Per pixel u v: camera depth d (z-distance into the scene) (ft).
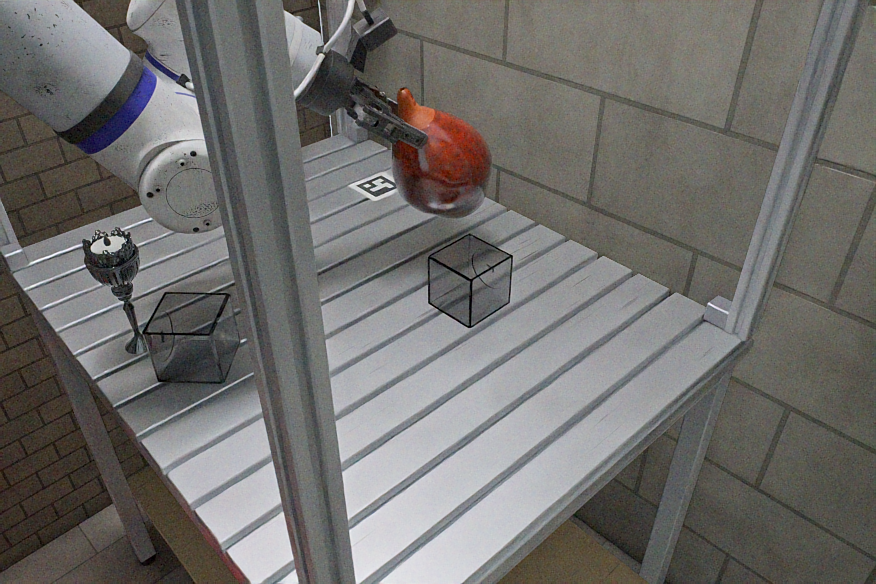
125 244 2.651
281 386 1.195
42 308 3.180
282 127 0.969
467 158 3.101
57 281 3.337
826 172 2.945
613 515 4.936
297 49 2.653
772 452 3.747
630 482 4.660
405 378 2.852
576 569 4.100
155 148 2.167
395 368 2.842
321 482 1.424
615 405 2.669
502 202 4.389
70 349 2.953
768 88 2.966
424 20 4.199
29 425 4.631
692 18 3.067
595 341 2.959
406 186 3.179
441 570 2.137
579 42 3.516
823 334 3.260
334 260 3.452
